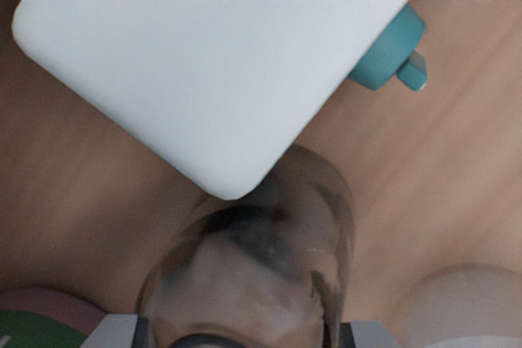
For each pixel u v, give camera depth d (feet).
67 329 0.730
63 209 0.767
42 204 0.769
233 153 0.462
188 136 0.462
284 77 0.444
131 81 0.457
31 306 0.748
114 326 0.495
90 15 0.449
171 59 0.450
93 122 0.736
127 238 0.767
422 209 0.716
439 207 0.713
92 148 0.744
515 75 0.669
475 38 0.664
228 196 0.476
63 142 0.746
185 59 0.449
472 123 0.686
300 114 0.454
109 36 0.451
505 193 0.700
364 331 0.502
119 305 0.790
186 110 0.458
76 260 0.782
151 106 0.460
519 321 0.734
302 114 0.455
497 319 0.737
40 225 0.776
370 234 0.730
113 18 0.448
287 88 0.445
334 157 0.713
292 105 0.450
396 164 0.707
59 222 0.772
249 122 0.455
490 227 0.712
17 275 0.797
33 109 0.740
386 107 0.692
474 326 0.742
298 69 0.441
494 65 0.669
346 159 0.712
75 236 0.774
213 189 0.474
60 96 0.733
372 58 0.586
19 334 0.703
